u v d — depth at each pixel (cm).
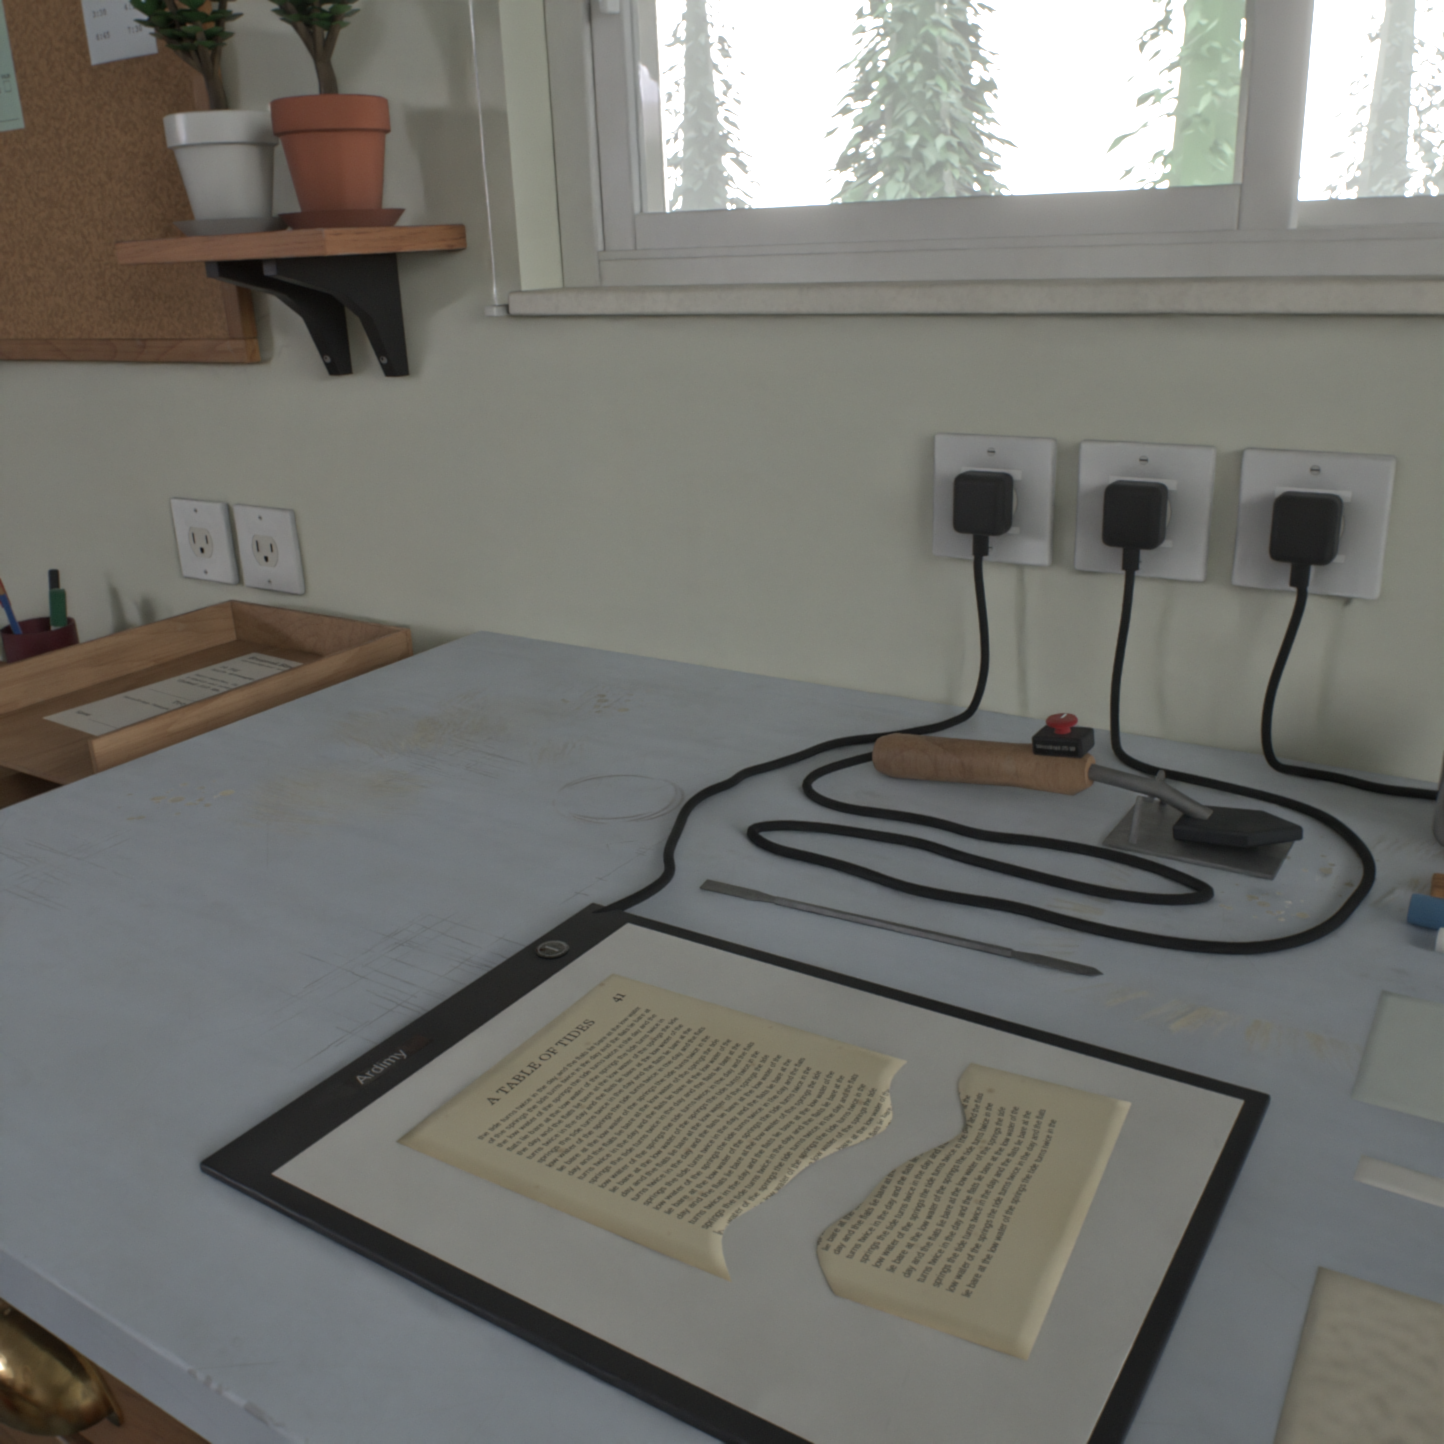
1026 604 91.4
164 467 138.7
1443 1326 40.9
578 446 108.3
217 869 75.4
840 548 98.0
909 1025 57.0
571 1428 38.8
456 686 105.1
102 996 62.8
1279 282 75.2
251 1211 48.2
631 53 102.3
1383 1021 56.6
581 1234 45.7
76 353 137.6
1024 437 87.3
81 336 137.3
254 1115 53.6
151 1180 50.0
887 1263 43.8
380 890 72.2
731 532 102.8
